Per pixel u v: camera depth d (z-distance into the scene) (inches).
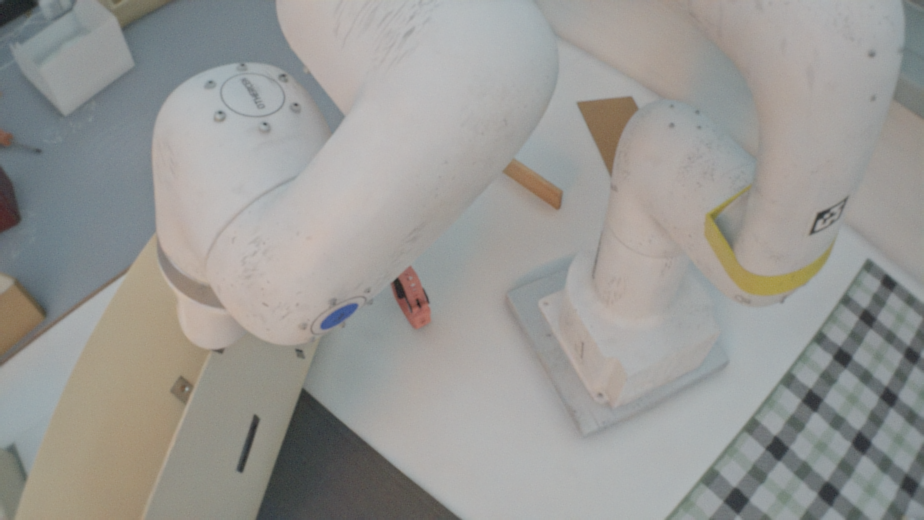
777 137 9.59
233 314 9.60
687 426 23.20
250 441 19.30
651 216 17.88
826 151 9.34
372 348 25.90
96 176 32.96
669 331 21.64
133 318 17.75
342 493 22.18
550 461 22.74
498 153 8.73
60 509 14.44
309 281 8.80
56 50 42.12
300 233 8.46
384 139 7.94
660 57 33.13
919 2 22.95
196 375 20.37
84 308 27.54
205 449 15.79
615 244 19.60
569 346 24.21
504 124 8.32
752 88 9.64
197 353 20.41
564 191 30.57
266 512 21.75
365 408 24.32
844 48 7.76
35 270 29.08
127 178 32.65
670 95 34.22
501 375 24.95
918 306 25.55
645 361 21.01
